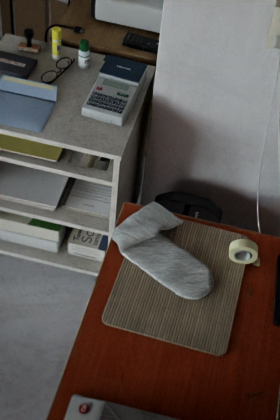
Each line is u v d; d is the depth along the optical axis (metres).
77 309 2.055
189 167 1.985
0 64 1.843
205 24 1.646
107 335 1.206
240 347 1.221
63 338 1.983
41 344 1.962
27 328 1.991
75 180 2.010
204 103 1.812
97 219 1.930
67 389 1.129
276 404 1.154
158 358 1.187
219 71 1.732
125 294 1.265
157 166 2.009
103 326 1.218
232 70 1.722
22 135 1.695
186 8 1.626
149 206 1.412
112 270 1.303
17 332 1.979
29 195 1.909
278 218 2.058
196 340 1.216
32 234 2.046
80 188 1.991
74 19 2.054
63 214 1.929
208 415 1.127
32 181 1.947
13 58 1.867
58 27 1.856
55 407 1.106
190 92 1.796
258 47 1.660
